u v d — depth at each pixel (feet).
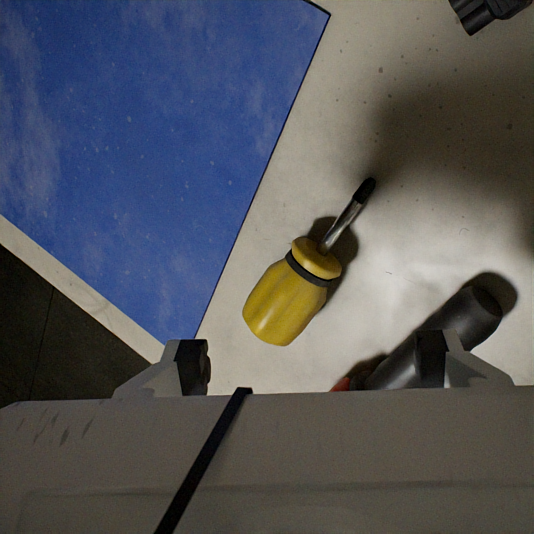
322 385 1.150
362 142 0.960
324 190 1.018
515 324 0.934
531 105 0.828
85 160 1.252
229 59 1.019
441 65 0.867
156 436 0.587
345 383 1.061
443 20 0.847
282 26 0.956
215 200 1.125
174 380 0.749
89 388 5.891
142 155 1.175
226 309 1.205
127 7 1.084
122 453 0.570
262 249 1.117
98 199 1.269
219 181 1.107
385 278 1.016
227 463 0.550
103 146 1.216
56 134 1.268
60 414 0.625
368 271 1.027
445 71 0.867
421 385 0.747
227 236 1.138
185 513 0.515
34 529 0.511
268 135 1.029
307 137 1.003
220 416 0.590
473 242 0.925
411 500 0.509
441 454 0.540
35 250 1.431
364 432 0.571
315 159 1.008
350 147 0.972
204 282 1.201
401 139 0.928
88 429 0.602
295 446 0.562
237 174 1.084
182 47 1.056
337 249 1.042
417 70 0.885
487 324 0.886
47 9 1.174
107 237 1.292
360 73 0.927
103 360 5.655
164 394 0.738
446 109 0.883
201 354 0.760
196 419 0.603
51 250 1.393
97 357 5.683
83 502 0.533
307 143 1.006
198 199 1.143
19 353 6.272
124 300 1.328
